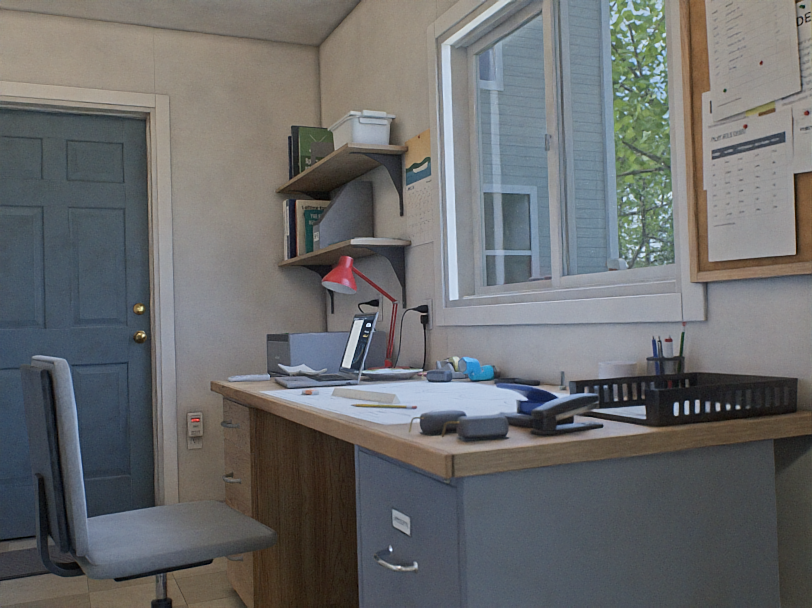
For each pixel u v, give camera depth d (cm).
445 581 122.4
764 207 154.6
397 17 323.2
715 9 165.1
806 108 145.6
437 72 289.5
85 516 168.7
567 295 219.2
